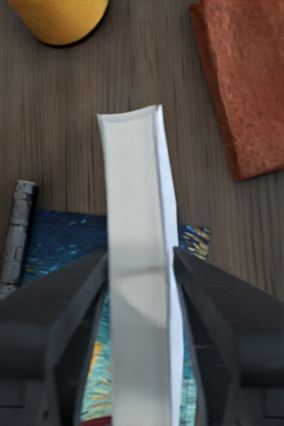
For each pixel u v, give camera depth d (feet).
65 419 0.316
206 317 0.300
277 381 0.220
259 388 0.221
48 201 1.149
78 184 1.137
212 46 1.056
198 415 0.938
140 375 0.395
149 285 0.411
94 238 1.083
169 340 0.395
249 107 1.020
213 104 1.087
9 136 1.228
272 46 1.034
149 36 1.180
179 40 1.153
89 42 1.227
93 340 0.381
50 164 1.172
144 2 1.208
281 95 1.007
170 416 0.380
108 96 1.172
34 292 0.294
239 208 1.013
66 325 0.270
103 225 1.084
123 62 1.183
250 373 0.220
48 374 0.234
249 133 0.991
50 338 0.233
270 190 1.004
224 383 0.327
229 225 1.011
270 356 0.220
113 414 0.394
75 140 1.169
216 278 0.334
